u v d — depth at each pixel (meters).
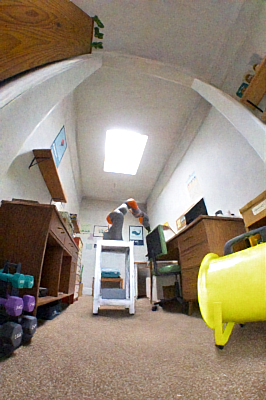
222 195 1.416
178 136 2.470
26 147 0.991
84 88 1.729
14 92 0.180
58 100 0.381
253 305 0.290
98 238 3.726
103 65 0.990
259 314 0.271
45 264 0.946
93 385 0.199
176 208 2.545
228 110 0.703
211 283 0.458
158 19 0.845
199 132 1.852
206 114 1.624
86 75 0.621
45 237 0.696
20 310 0.352
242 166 1.118
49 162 1.240
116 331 0.665
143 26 0.949
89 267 3.302
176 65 1.374
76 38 0.445
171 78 1.078
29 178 1.134
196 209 1.675
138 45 1.185
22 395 0.103
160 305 1.442
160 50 1.221
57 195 1.728
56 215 0.850
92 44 0.525
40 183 1.384
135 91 1.796
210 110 1.537
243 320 0.324
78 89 1.733
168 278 2.015
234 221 0.982
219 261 0.511
